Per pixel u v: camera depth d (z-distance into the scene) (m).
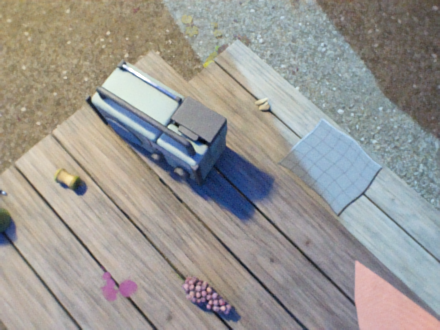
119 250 0.909
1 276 0.892
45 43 1.951
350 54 1.924
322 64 1.908
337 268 0.894
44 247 0.912
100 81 1.884
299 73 1.893
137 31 1.970
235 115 1.359
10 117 1.829
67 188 0.955
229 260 0.901
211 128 0.801
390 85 1.871
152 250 0.908
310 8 2.008
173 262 0.900
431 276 1.193
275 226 0.943
